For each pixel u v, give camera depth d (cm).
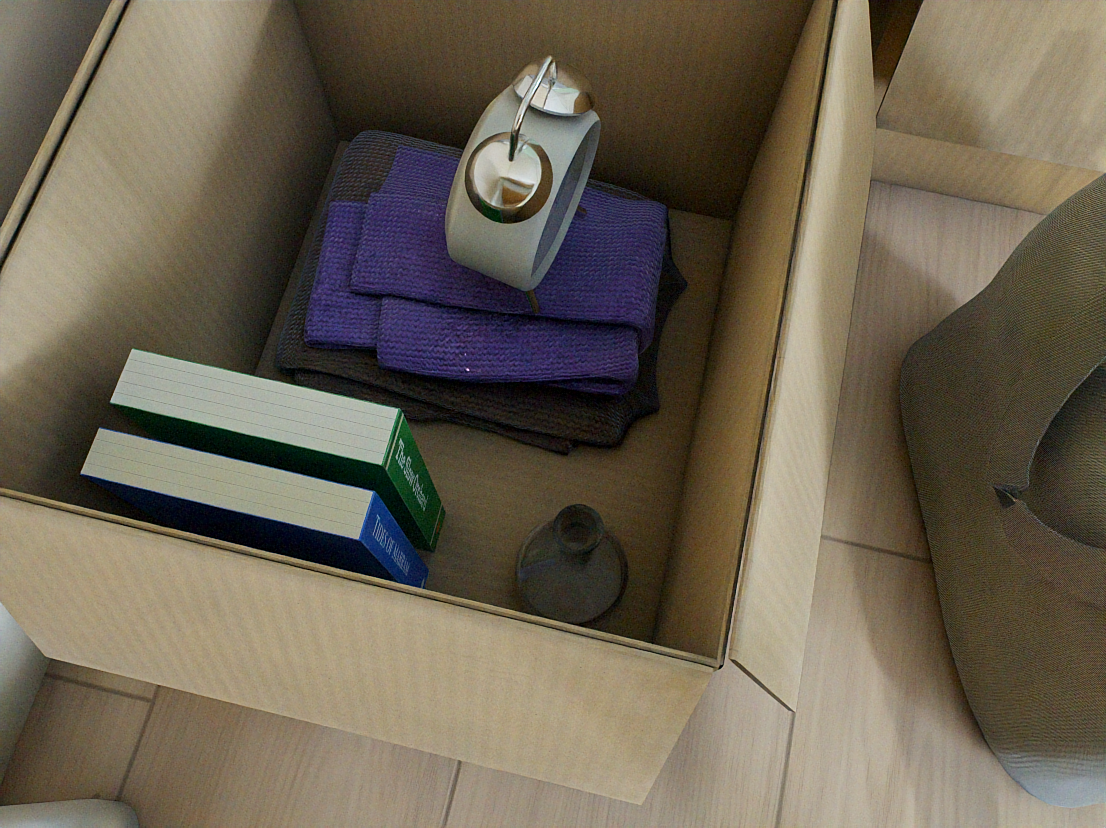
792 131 42.5
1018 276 46.2
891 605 58.0
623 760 38.8
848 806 54.1
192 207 49.0
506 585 57.8
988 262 65.9
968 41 49.5
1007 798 54.3
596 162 63.5
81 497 44.8
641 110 57.3
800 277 35.7
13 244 36.4
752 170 59.6
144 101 42.6
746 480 33.6
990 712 52.7
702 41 50.9
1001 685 50.8
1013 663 49.1
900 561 58.9
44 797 54.1
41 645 43.5
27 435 39.6
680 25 50.2
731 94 54.2
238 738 55.2
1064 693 44.7
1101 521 41.1
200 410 40.8
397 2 53.6
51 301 39.2
